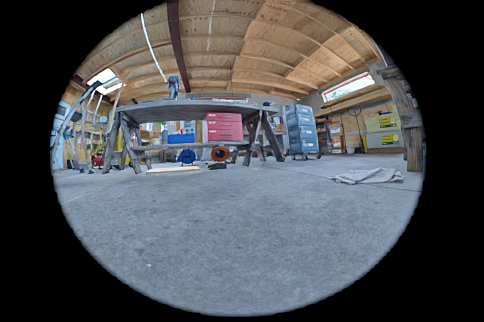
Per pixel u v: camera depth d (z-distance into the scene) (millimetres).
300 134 1514
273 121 4077
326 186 377
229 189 502
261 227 200
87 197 154
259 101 4003
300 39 1150
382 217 68
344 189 296
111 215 145
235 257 113
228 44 1572
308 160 1471
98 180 435
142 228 151
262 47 1676
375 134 1107
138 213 212
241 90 3808
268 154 4026
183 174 946
